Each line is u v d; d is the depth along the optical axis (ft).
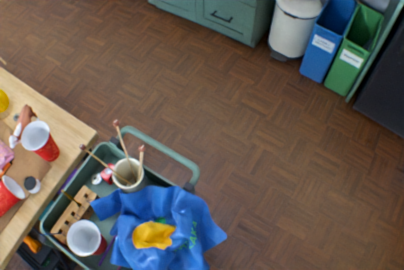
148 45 6.439
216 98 5.859
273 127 5.591
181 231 2.306
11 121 2.960
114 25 6.729
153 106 5.820
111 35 6.602
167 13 6.824
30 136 2.577
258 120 5.654
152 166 5.344
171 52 6.337
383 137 5.460
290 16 5.155
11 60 6.475
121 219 2.391
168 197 2.488
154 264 2.216
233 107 5.773
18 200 2.489
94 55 6.383
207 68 6.146
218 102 5.823
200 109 5.771
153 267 2.216
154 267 2.209
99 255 2.565
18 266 4.625
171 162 5.366
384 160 5.269
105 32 6.650
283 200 5.048
